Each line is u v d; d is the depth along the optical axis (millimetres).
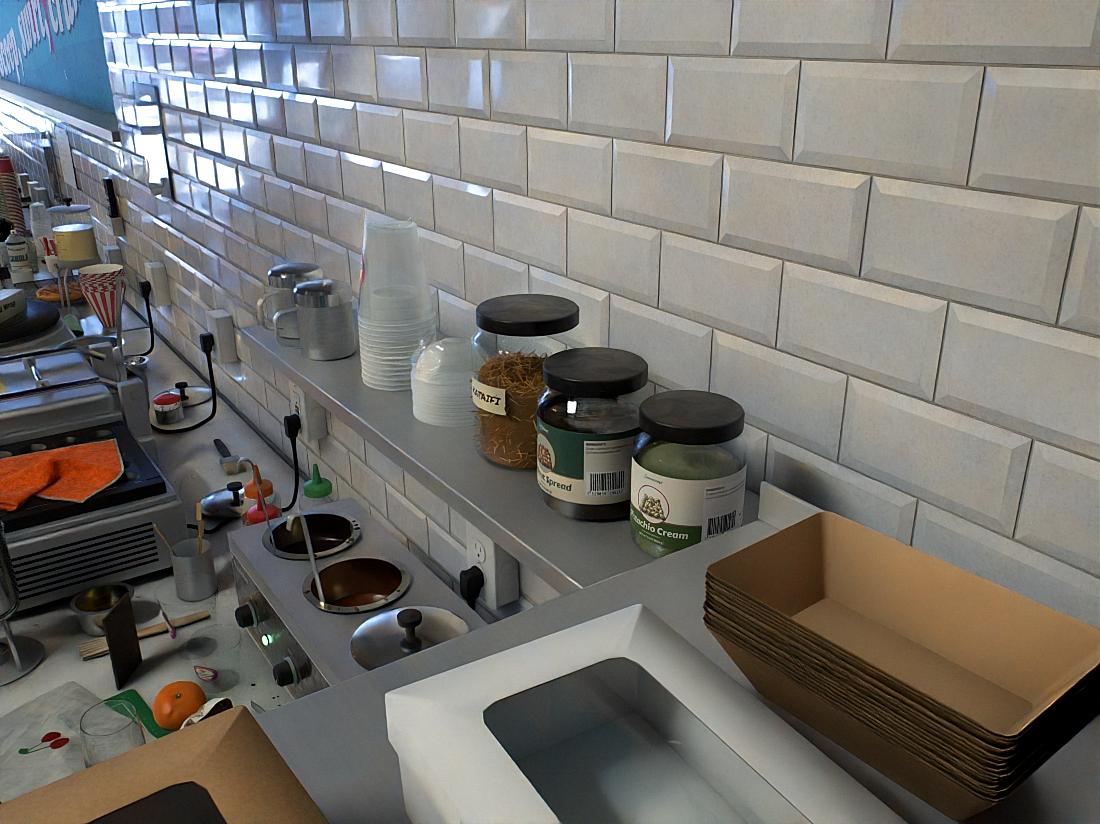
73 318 3024
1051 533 641
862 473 769
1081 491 617
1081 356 598
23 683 1384
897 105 667
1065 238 593
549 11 972
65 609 1559
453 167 1205
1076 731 428
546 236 1065
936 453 702
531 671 435
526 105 1042
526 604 1301
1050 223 596
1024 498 655
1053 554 646
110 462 1674
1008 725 442
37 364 2067
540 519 825
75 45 3652
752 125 781
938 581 501
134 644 1408
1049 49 575
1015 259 620
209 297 2345
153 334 2742
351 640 1166
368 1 1300
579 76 954
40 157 4277
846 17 686
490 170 1133
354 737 488
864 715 433
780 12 733
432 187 1270
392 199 1371
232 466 2039
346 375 1168
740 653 494
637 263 942
